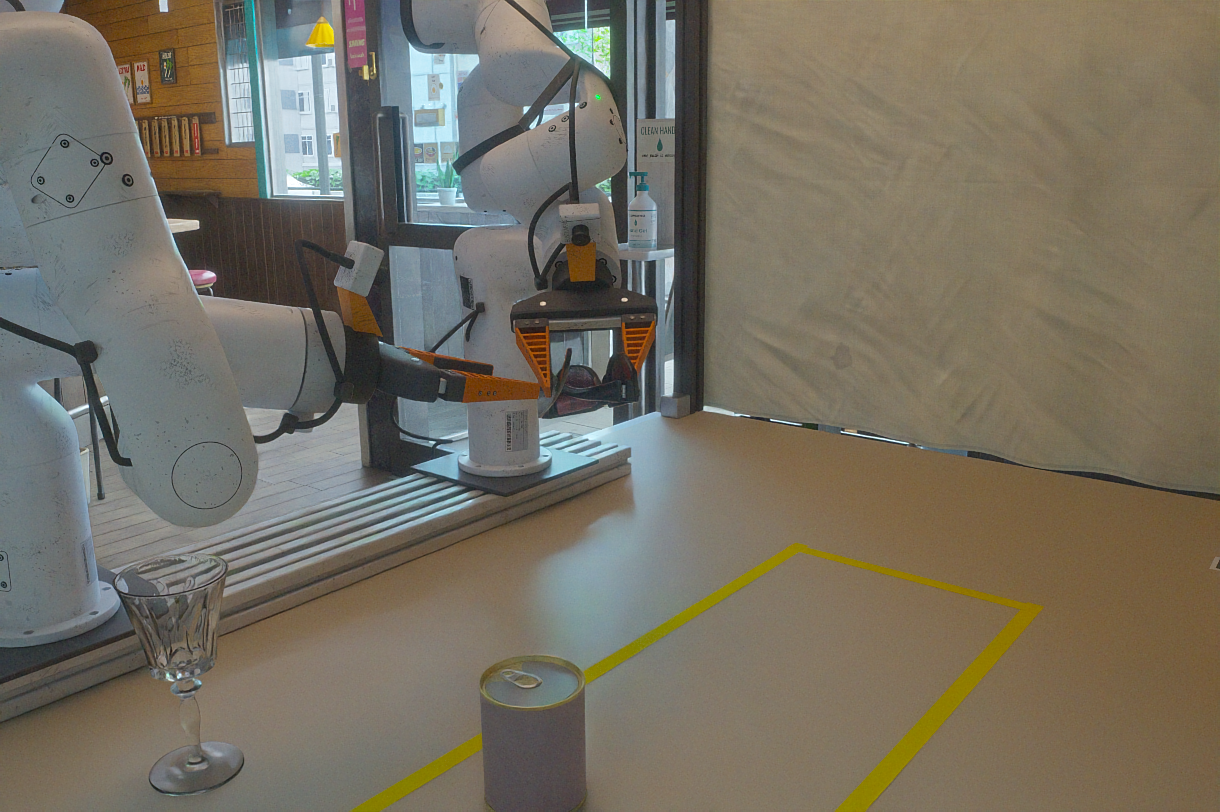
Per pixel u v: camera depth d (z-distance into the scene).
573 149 0.911
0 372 0.818
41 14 0.606
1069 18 1.334
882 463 1.503
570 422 4.543
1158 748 0.773
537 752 0.683
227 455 0.632
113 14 7.059
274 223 6.310
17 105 0.585
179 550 1.083
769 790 0.733
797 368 1.717
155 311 0.615
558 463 1.361
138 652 0.910
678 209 1.726
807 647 0.946
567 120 0.951
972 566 1.126
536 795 0.691
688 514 1.299
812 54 1.592
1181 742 0.780
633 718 0.830
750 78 1.655
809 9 1.579
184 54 6.586
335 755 0.780
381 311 3.700
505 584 1.092
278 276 6.392
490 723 0.691
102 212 0.619
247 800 0.723
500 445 1.311
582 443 1.475
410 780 0.748
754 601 1.045
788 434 1.662
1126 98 1.325
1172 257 1.322
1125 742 0.783
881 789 0.731
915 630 0.977
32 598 0.860
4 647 0.852
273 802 0.721
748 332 1.750
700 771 0.757
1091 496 1.349
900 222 1.553
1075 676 0.885
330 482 3.736
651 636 0.971
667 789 0.735
